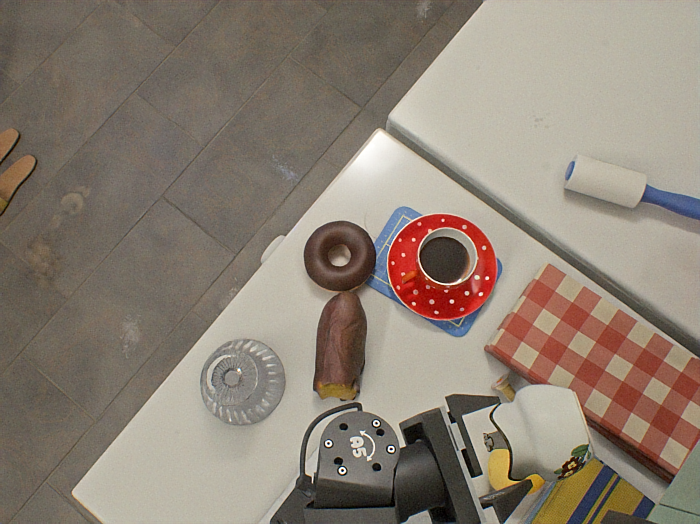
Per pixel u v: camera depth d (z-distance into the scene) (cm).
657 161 100.2
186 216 202.1
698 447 48.0
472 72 104.0
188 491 89.6
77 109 210.6
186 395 92.6
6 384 190.4
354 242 93.7
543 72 103.9
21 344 193.1
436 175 100.0
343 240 94.3
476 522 55.1
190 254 199.0
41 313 195.2
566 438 60.9
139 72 213.5
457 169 101.2
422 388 92.6
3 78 213.5
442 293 94.5
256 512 88.9
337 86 211.7
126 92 211.9
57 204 203.2
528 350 89.9
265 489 89.6
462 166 100.4
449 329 94.2
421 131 101.7
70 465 185.0
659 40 105.0
